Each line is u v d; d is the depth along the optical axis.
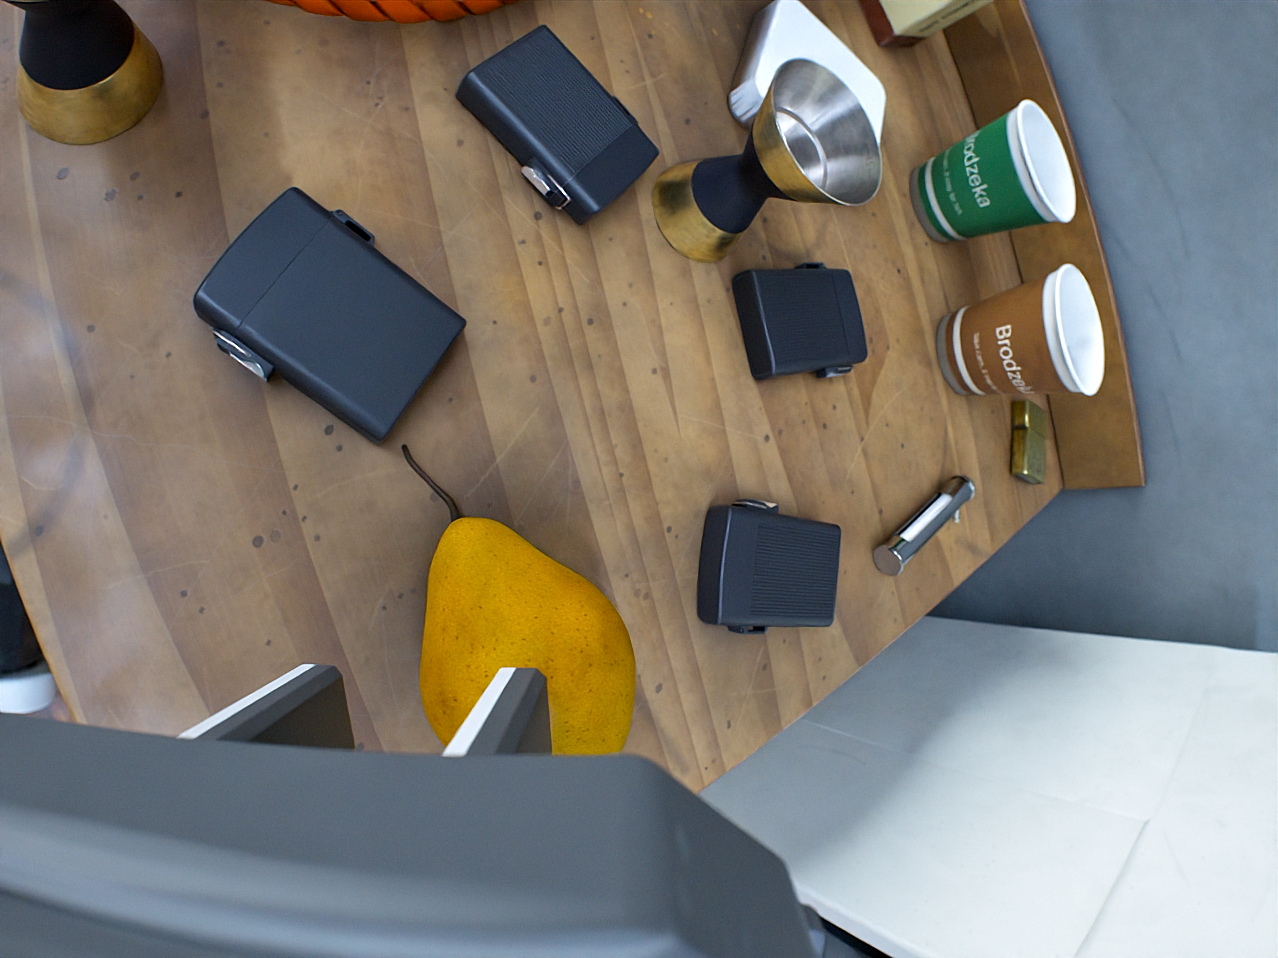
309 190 0.174
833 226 0.315
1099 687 0.383
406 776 0.051
